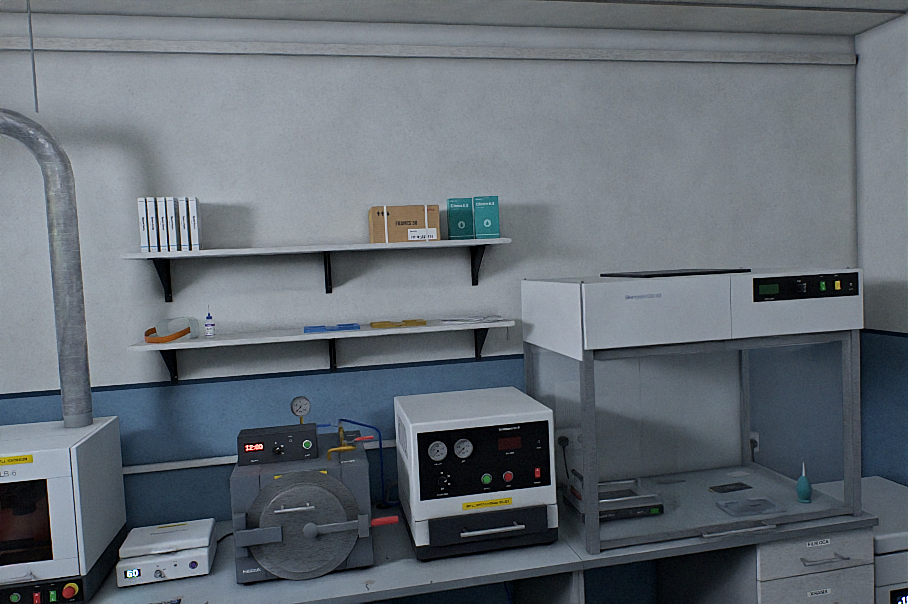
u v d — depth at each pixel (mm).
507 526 2052
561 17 2519
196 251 2145
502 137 2604
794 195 2886
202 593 1902
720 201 2813
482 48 2546
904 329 2750
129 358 2360
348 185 2490
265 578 1933
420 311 2569
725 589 2343
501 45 2587
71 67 2279
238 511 1909
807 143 2887
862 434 2997
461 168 2576
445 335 2593
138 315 2359
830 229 2931
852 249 2959
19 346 2285
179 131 2359
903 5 2595
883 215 2819
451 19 2487
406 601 2610
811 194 2903
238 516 1882
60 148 2026
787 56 2819
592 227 2699
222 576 2002
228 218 2407
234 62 2387
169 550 1983
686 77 2755
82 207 2306
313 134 2455
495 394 2367
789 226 2887
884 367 2858
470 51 2537
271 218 2438
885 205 2806
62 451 1814
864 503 2585
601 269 2716
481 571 1957
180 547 2016
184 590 1925
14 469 1792
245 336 2270
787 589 2172
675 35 2736
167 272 2369
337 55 2446
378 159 2509
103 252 2326
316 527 1905
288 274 2460
